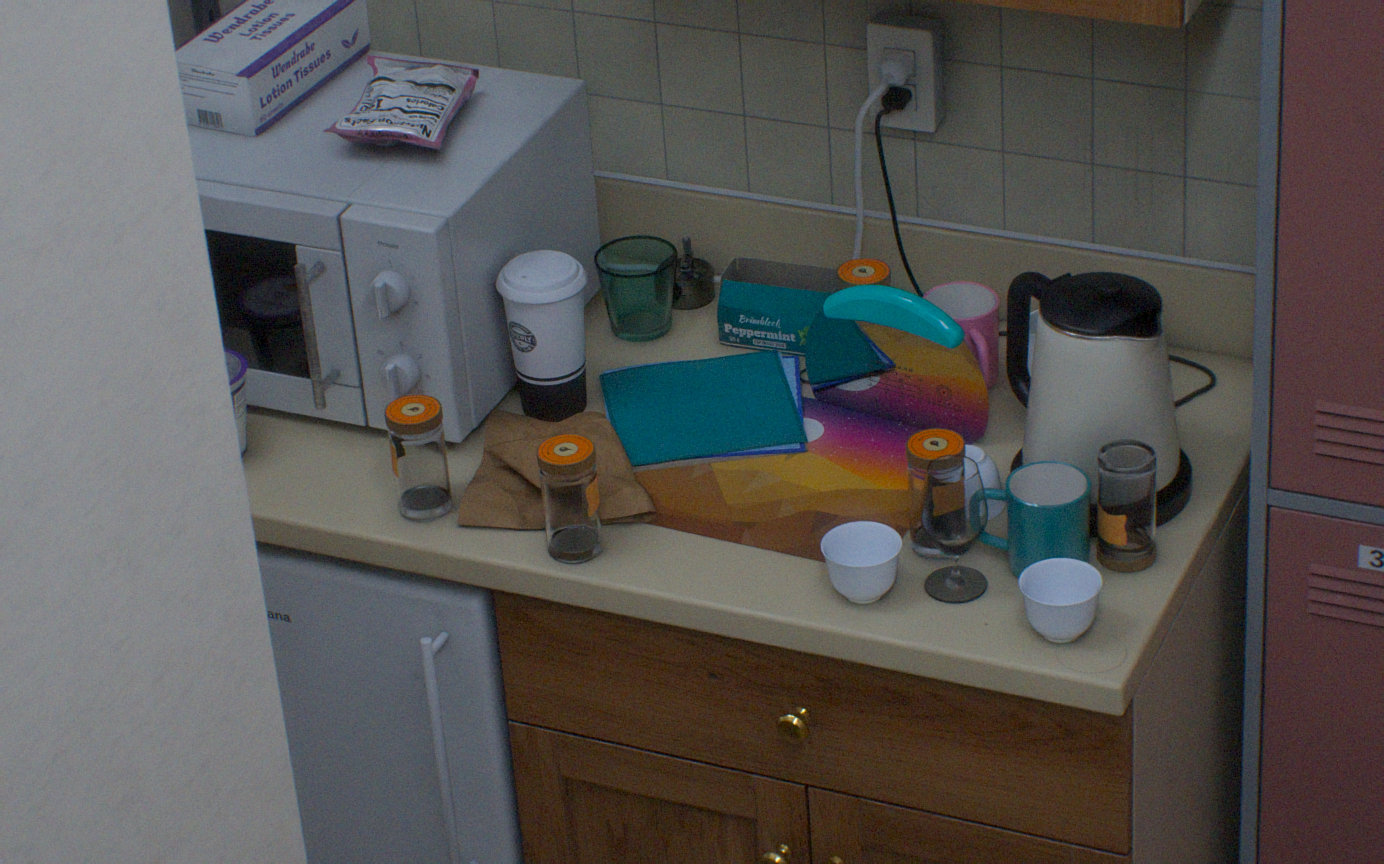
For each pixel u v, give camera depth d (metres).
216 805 1.885
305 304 3.404
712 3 3.601
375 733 3.525
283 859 1.969
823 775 3.306
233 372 3.452
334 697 3.522
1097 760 3.150
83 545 1.712
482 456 3.479
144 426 1.747
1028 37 3.461
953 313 3.544
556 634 3.358
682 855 3.447
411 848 3.594
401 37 3.799
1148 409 3.227
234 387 3.440
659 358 3.624
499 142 3.493
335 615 3.458
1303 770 3.413
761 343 3.615
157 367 1.750
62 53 1.622
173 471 1.782
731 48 3.621
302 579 3.451
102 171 1.671
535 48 3.729
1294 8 2.977
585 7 3.673
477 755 3.478
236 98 3.524
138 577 1.767
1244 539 3.429
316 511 3.411
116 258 1.696
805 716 3.269
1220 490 3.329
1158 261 3.527
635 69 3.688
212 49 3.567
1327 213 3.070
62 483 1.684
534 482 3.367
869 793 3.293
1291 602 3.311
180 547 1.801
